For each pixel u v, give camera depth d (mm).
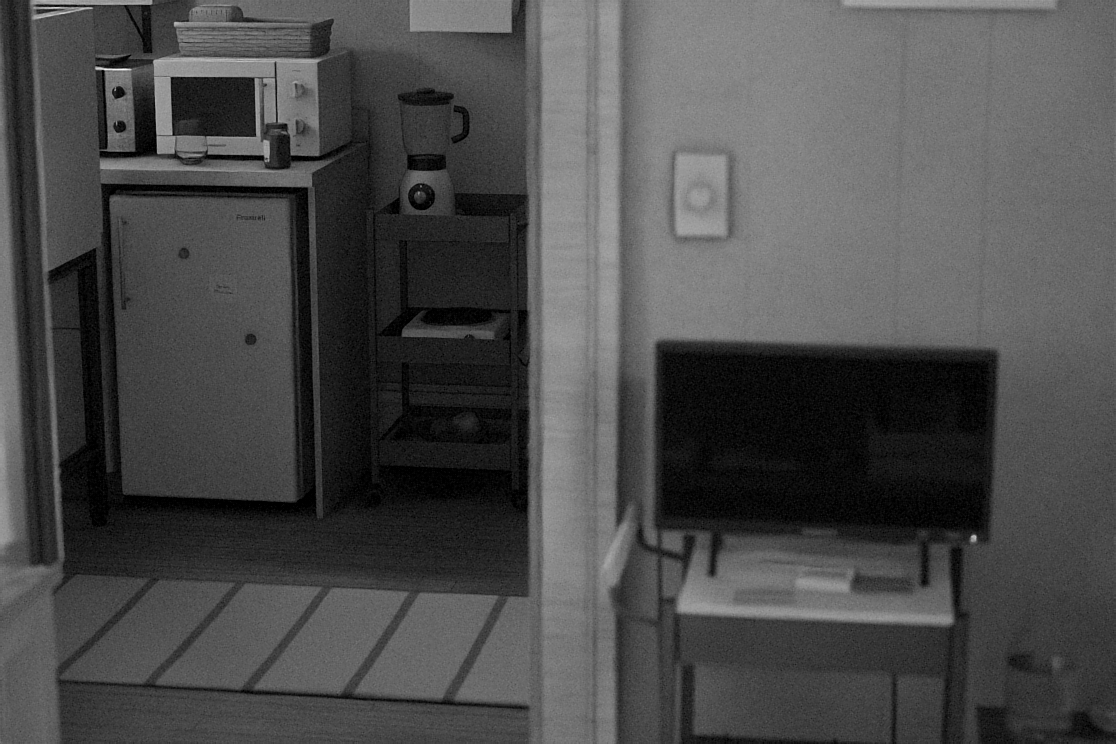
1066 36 2913
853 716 3167
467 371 6211
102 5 6137
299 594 5126
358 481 6096
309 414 5854
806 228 3022
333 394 5802
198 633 4877
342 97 5913
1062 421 3027
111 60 5799
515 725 4370
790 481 2878
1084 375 3009
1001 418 3039
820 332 3051
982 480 2839
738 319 3064
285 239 5607
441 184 5840
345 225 5870
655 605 3175
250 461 5754
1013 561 3081
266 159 5576
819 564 2927
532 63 3029
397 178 6119
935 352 2814
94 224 5492
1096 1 2897
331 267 5738
